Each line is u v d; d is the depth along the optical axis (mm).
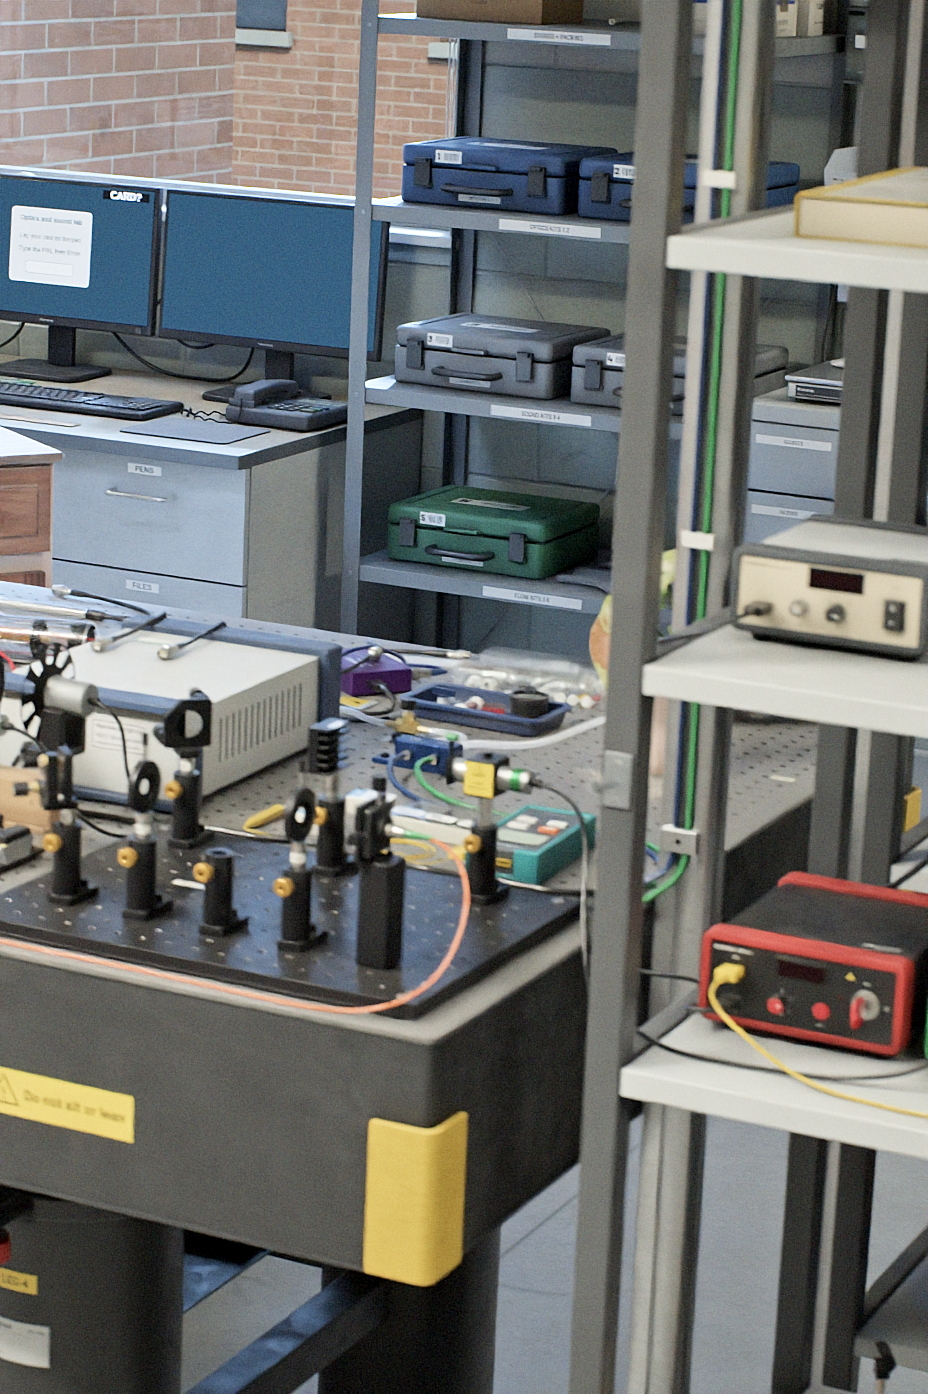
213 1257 3726
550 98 6409
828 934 2653
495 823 2899
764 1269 4414
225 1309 4224
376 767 3382
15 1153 2816
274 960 2730
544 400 6130
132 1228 3017
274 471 6137
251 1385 3430
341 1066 2652
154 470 6126
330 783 2948
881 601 2520
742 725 3610
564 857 3064
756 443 5831
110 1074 2755
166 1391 3097
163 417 6376
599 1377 2626
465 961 2748
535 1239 4481
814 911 2710
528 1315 4244
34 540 5313
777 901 2733
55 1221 2994
